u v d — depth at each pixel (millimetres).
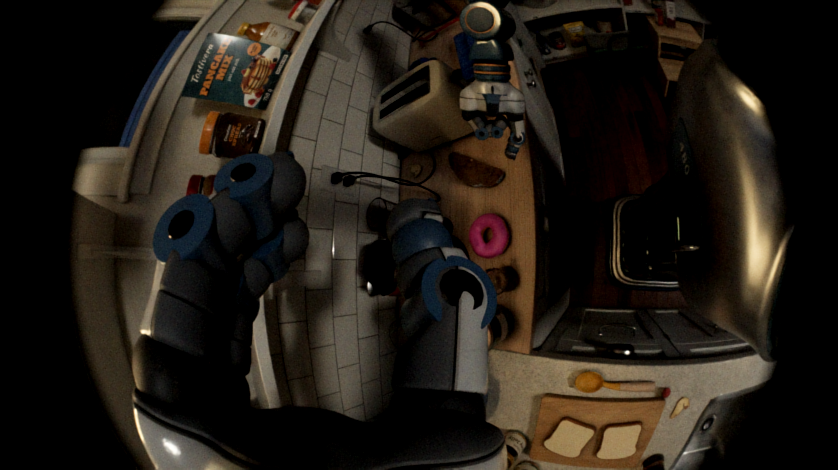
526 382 484
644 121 833
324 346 563
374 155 698
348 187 625
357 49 601
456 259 79
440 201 671
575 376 409
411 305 76
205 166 325
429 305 66
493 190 566
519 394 491
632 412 284
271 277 80
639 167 905
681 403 206
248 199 51
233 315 58
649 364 302
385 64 705
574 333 668
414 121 531
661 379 268
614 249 899
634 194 854
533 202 500
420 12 609
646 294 887
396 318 770
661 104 717
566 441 361
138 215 191
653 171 845
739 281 65
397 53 748
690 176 150
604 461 287
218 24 202
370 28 586
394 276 460
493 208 565
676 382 237
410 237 83
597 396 365
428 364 57
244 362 56
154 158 202
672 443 180
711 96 58
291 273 455
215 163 344
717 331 299
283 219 84
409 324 79
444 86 446
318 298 561
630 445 250
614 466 262
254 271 70
